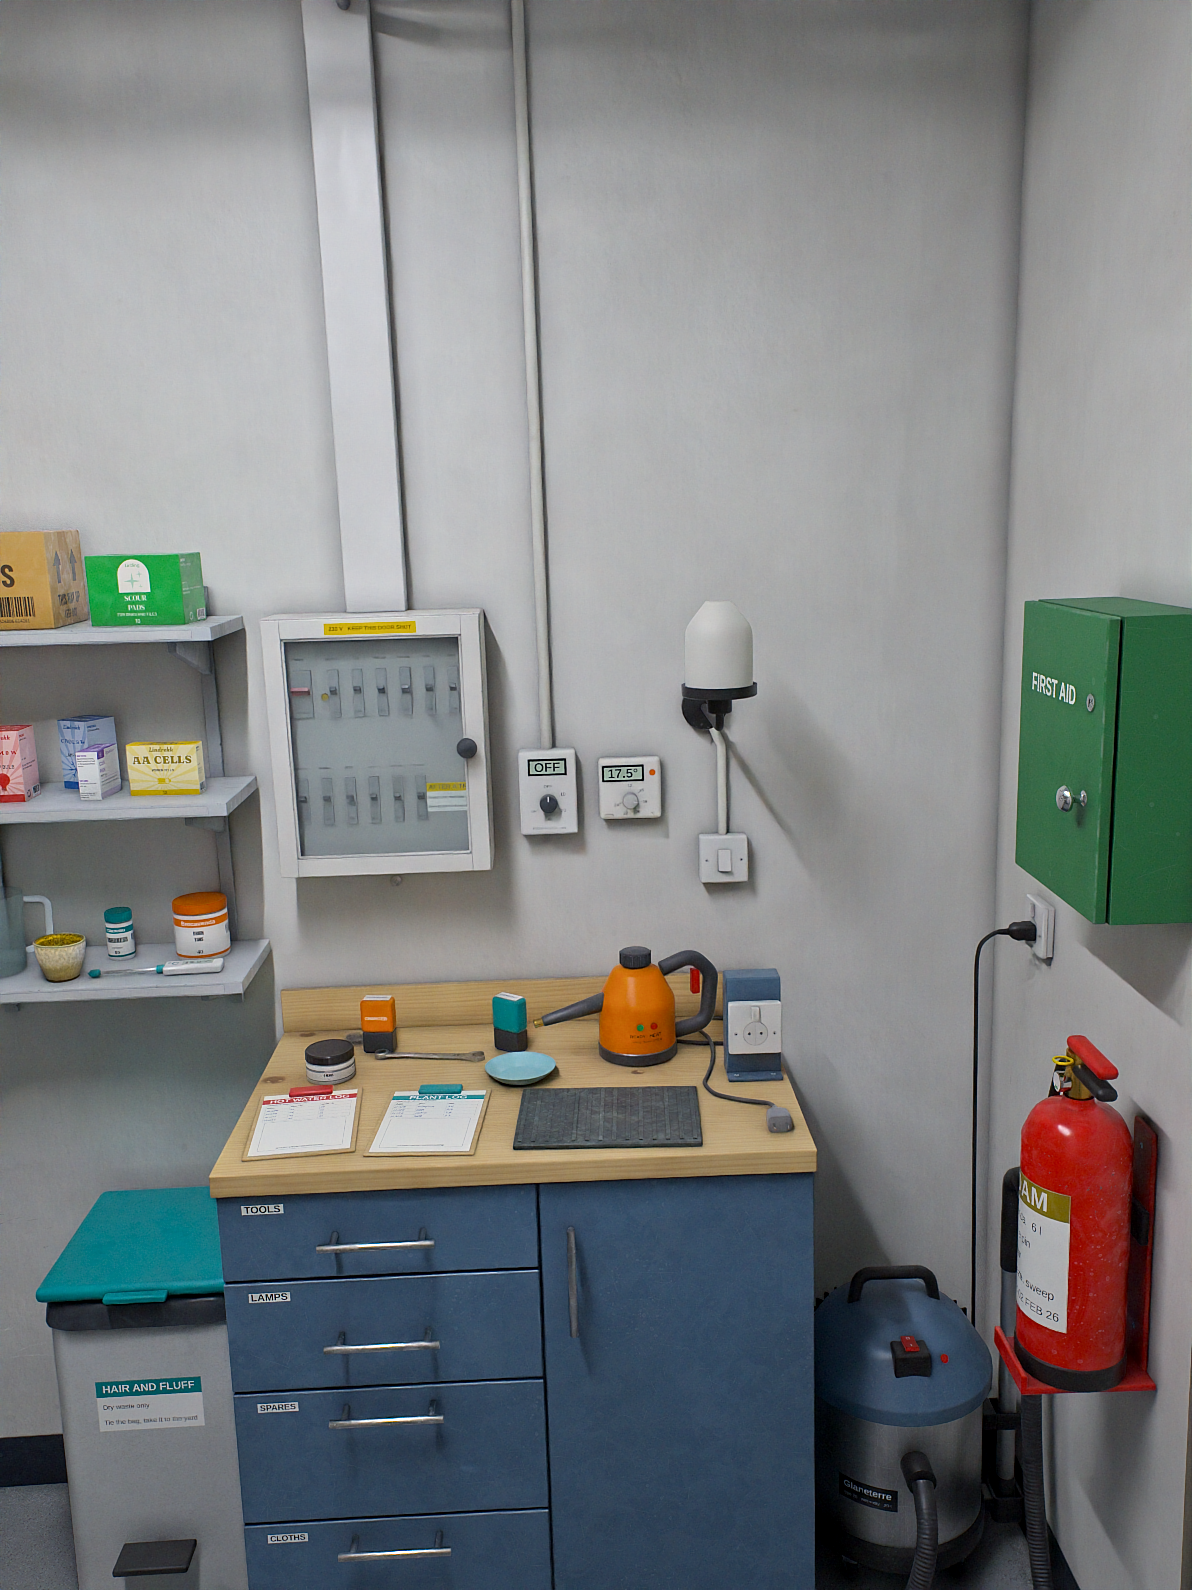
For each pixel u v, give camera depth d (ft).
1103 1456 6.936
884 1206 8.682
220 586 7.761
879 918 8.286
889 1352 7.492
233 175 7.322
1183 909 5.596
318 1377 6.797
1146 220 5.926
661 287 7.499
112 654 7.822
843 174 7.409
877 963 8.345
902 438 7.703
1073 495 6.824
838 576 7.851
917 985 8.382
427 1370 6.808
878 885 8.242
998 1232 8.492
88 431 7.568
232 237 7.384
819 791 8.111
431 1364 6.802
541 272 7.465
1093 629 5.491
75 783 7.665
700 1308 6.783
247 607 7.789
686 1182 6.642
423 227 7.401
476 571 7.785
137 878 8.098
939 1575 7.902
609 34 7.235
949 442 7.715
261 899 8.147
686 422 7.649
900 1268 7.774
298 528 7.707
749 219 7.441
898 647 7.947
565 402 7.608
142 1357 7.453
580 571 7.802
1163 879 5.567
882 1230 8.716
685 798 8.096
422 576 7.782
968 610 7.914
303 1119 7.043
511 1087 7.388
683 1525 7.031
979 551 7.846
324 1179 6.539
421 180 7.353
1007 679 7.914
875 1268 7.776
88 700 7.873
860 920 8.285
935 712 8.033
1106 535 6.431
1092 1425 7.065
